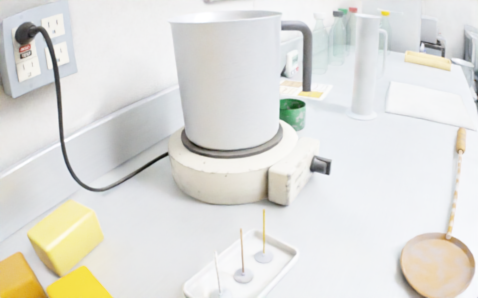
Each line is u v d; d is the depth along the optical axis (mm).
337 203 426
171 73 632
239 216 416
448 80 942
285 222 400
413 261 313
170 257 354
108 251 361
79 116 473
